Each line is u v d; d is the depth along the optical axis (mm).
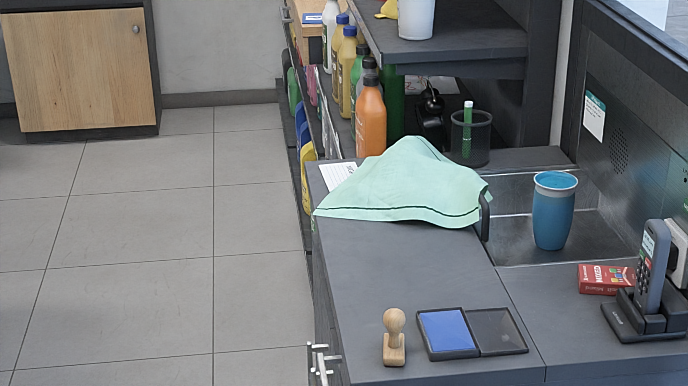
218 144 4354
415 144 1812
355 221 1693
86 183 3994
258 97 4808
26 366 2836
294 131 4118
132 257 3420
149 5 4422
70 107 4280
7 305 3142
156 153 4271
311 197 1786
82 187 3959
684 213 1449
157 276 3297
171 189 3929
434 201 1675
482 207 1615
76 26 4121
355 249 1601
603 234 1844
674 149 1477
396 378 1280
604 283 1450
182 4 4559
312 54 2861
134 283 3257
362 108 2033
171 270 3333
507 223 1891
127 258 3414
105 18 4122
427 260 1564
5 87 4630
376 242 1622
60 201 3842
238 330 2991
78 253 3452
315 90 3354
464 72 1983
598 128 1774
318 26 2826
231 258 3404
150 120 4356
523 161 1918
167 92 4746
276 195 3864
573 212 1930
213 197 3855
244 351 2889
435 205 1672
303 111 3736
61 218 3706
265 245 3487
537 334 1368
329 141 2854
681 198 1456
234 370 2803
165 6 4553
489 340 1351
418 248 1601
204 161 4183
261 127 4536
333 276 1522
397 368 1300
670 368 1330
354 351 1337
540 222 1760
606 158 1746
